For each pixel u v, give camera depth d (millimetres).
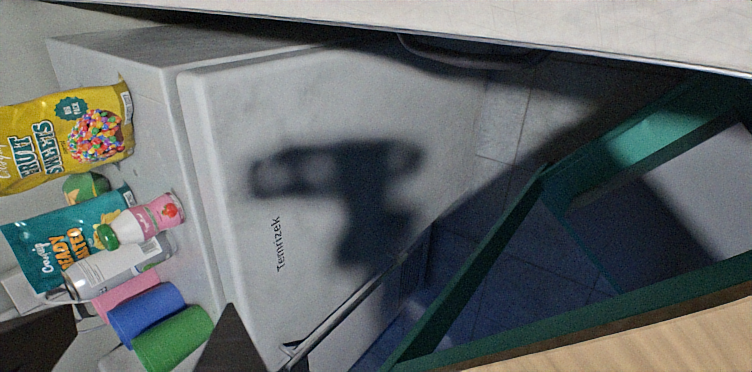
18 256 488
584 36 143
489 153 1092
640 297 234
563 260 1077
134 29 655
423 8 178
